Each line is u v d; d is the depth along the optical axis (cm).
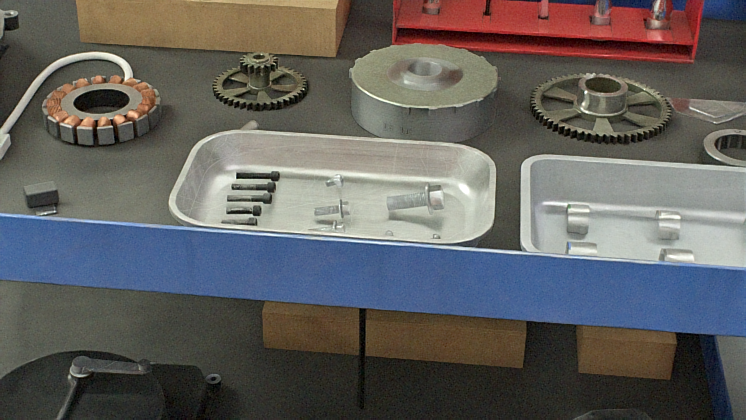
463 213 81.1
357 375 119.1
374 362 120.9
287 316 120.1
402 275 73.3
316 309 120.7
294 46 104.6
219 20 104.0
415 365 120.6
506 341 118.9
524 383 118.5
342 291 74.4
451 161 83.7
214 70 102.2
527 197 78.8
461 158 83.4
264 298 75.3
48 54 104.4
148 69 102.1
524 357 121.9
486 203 77.9
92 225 73.8
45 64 102.7
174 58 104.1
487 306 73.9
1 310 127.0
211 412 114.2
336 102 97.5
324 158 84.6
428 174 84.2
